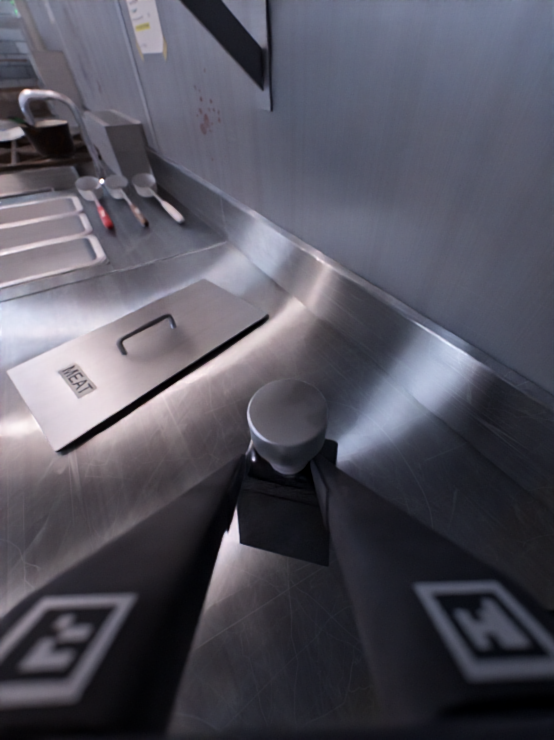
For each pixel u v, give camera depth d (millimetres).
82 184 902
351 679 202
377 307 358
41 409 350
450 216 260
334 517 104
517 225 222
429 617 55
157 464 310
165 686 52
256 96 417
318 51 305
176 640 58
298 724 188
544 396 246
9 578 242
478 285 264
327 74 307
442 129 238
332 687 199
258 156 473
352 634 218
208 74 500
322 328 466
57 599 58
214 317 474
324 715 191
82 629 52
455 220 258
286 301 519
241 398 370
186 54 535
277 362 414
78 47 1309
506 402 268
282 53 346
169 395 374
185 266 610
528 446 267
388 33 243
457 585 62
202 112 574
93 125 1087
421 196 275
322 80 315
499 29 189
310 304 488
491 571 67
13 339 451
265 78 382
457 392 309
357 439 329
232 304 499
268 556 252
